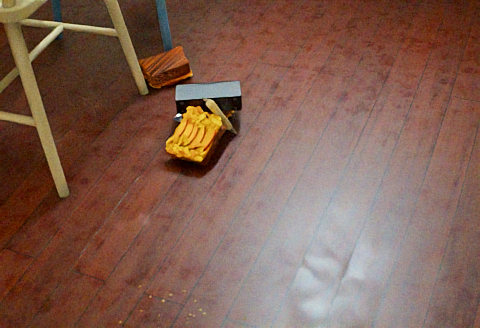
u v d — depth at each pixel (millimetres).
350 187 1505
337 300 1286
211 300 1310
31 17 2195
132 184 1567
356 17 2028
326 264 1352
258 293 1313
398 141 1604
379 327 1233
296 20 2039
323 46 1924
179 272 1367
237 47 1953
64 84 1888
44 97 1851
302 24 2020
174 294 1327
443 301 1261
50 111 1800
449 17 1996
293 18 2049
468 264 1320
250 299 1304
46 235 1468
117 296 1333
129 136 1695
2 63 2001
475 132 1606
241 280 1340
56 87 1881
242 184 1539
